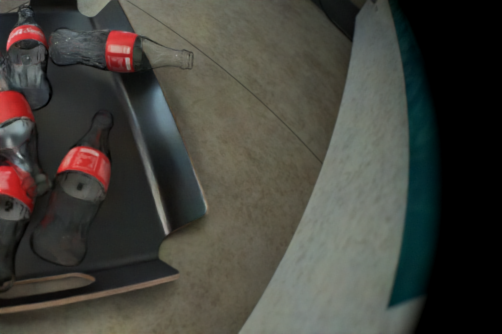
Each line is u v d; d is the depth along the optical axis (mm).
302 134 460
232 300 343
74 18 503
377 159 198
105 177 341
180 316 333
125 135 415
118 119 424
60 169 346
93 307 333
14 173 328
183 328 327
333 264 182
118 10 461
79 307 332
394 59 237
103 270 338
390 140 186
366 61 350
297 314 185
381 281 117
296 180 420
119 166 396
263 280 354
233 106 464
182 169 360
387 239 132
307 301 184
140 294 341
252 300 343
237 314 336
